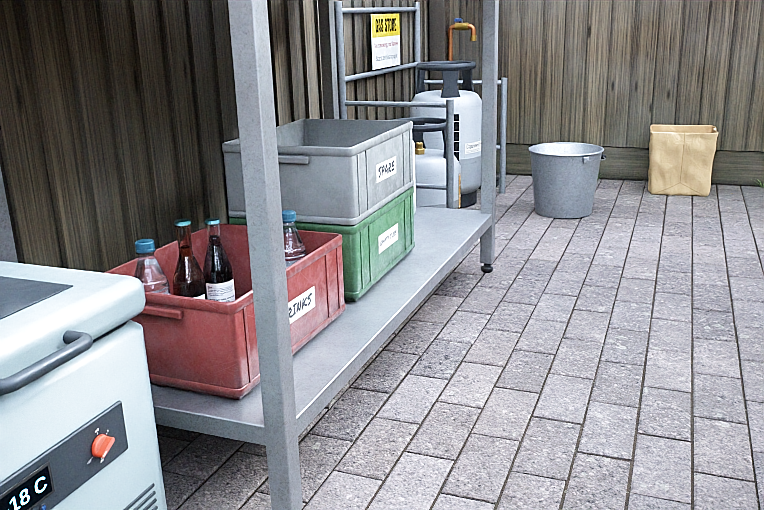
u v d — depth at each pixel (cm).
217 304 116.0
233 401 121.0
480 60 363.8
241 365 119.3
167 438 147.2
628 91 342.8
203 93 190.2
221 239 161.5
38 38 140.4
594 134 354.0
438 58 351.4
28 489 81.7
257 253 104.5
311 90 245.0
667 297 210.7
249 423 114.5
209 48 192.0
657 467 133.3
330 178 153.9
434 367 173.3
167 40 175.0
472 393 161.1
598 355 176.9
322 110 253.1
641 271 231.7
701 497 124.8
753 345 179.5
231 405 119.8
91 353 91.1
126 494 98.2
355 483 131.1
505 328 193.4
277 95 224.3
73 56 148.4
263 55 97.2
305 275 136.9
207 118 192.8
